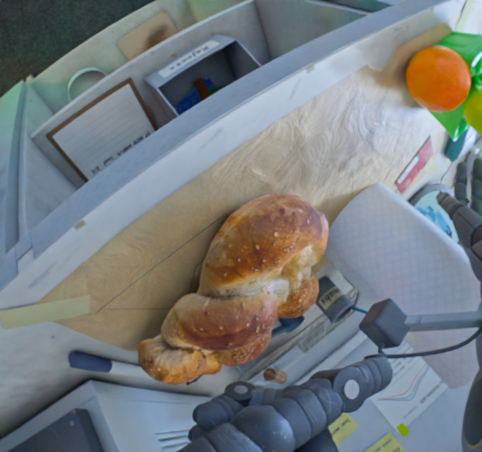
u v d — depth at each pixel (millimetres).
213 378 490
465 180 279
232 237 205
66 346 221
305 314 531
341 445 543
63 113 398
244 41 488
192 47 445
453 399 517
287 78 178
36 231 168
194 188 193
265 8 436
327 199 302
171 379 232
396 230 298
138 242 196
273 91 179
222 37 433
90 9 606
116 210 171
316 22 370
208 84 504
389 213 310
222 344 215
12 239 227
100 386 256
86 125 430
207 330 213
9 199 258
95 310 213
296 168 240
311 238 211
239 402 115
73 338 220
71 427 209
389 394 571
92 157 471
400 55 217
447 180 563
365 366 103
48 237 160
